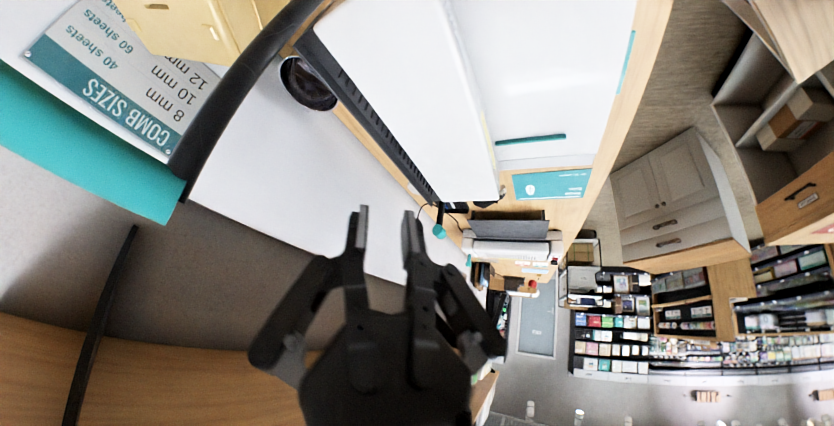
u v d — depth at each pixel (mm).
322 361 81
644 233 1261
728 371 2241
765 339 1934
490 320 115
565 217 701
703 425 1478
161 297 207
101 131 52
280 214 373
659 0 157
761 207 482
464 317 118
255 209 330
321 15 213
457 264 1311
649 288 3653
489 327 112
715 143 986
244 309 314
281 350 81
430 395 83
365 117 322
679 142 1070
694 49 650
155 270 204
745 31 452
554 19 199
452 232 1097
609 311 4047
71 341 97
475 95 275
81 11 97
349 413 71
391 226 698
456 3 214
